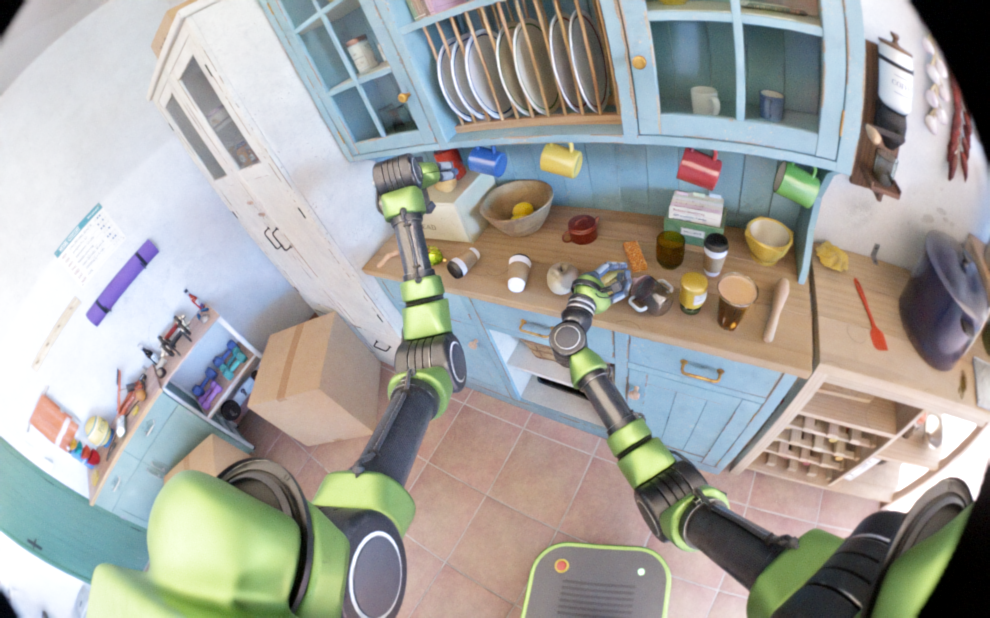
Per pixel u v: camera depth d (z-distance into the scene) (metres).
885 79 0.264
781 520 0.931
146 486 1.464
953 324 0.262
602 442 1.475
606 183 1.039
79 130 1.064
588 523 1.268
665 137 0.598
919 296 0.383
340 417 1.757
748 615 0.173
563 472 1.450
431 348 0.558
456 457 1.671
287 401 1.623
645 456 0.489
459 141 0.896
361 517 0.252
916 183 0.372
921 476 0.457
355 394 1.847
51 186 1.013
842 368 0.512
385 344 1.898
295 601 0.153
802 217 0.677
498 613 1.129
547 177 1.148
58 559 0.974
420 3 0.658
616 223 1.060
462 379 0.586
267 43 0.845
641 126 0.609
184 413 1.668
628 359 0.951
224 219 2.027
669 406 1.011
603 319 0.850
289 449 2.037
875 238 0.573
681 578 0.980
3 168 0.660
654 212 1.017
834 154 0.386
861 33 0.192
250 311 2.325
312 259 1.517
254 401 1.655
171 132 1.570
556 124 0.771
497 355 1.385
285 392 1.615
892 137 0.317
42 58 0.606
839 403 0.658
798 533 0.857
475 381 1.771
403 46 0.723
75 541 1.166
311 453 1.965
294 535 0.175
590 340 0.972
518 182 1.207
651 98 0.552
